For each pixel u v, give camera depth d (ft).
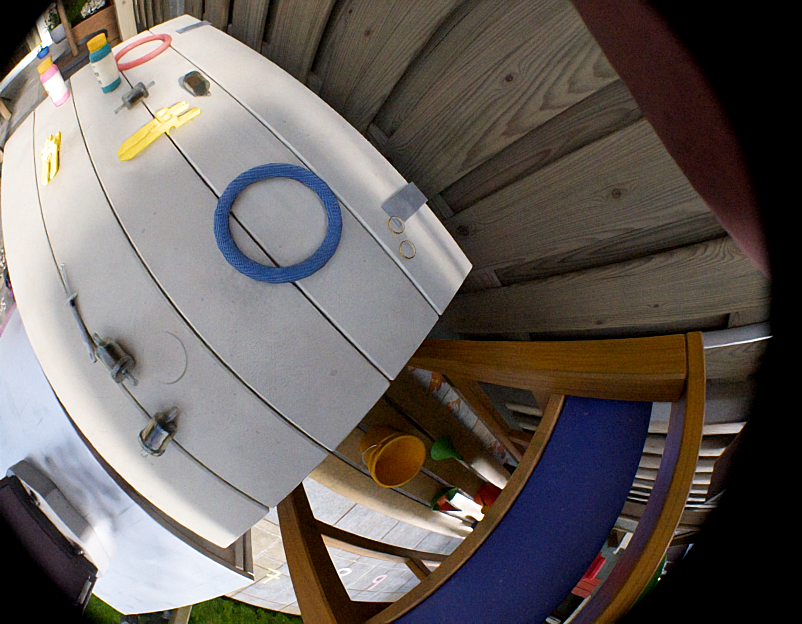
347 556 2.108
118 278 0.530
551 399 0.630
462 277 1.040
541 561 0.210
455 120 0.840
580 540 0.178
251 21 0.821
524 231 0.997
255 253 0.722
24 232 0.286
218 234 0.639
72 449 0.350
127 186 0.551
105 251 0.511
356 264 0.850
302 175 0.764
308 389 0.729
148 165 0.587
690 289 0.297
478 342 1.007
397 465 1.779
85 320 0.456
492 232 1.158
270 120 0.790
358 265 0.852
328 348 0.772
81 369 0.421
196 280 0.641
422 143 1.058
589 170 0.544
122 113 0.516
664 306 0.470
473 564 0.337
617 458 0.271
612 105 0.319
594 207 0.619
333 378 0.765
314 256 0.746
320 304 0.784
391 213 0.923
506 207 0.988
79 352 0.427
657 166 0.267
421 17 0.500
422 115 0.927
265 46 1.045
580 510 0.254
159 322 0.580
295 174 0.759
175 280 0.613
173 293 0.607
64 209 0.414
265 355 0.695
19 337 0.283
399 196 0.952
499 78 0.554
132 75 0.512
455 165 1.029
